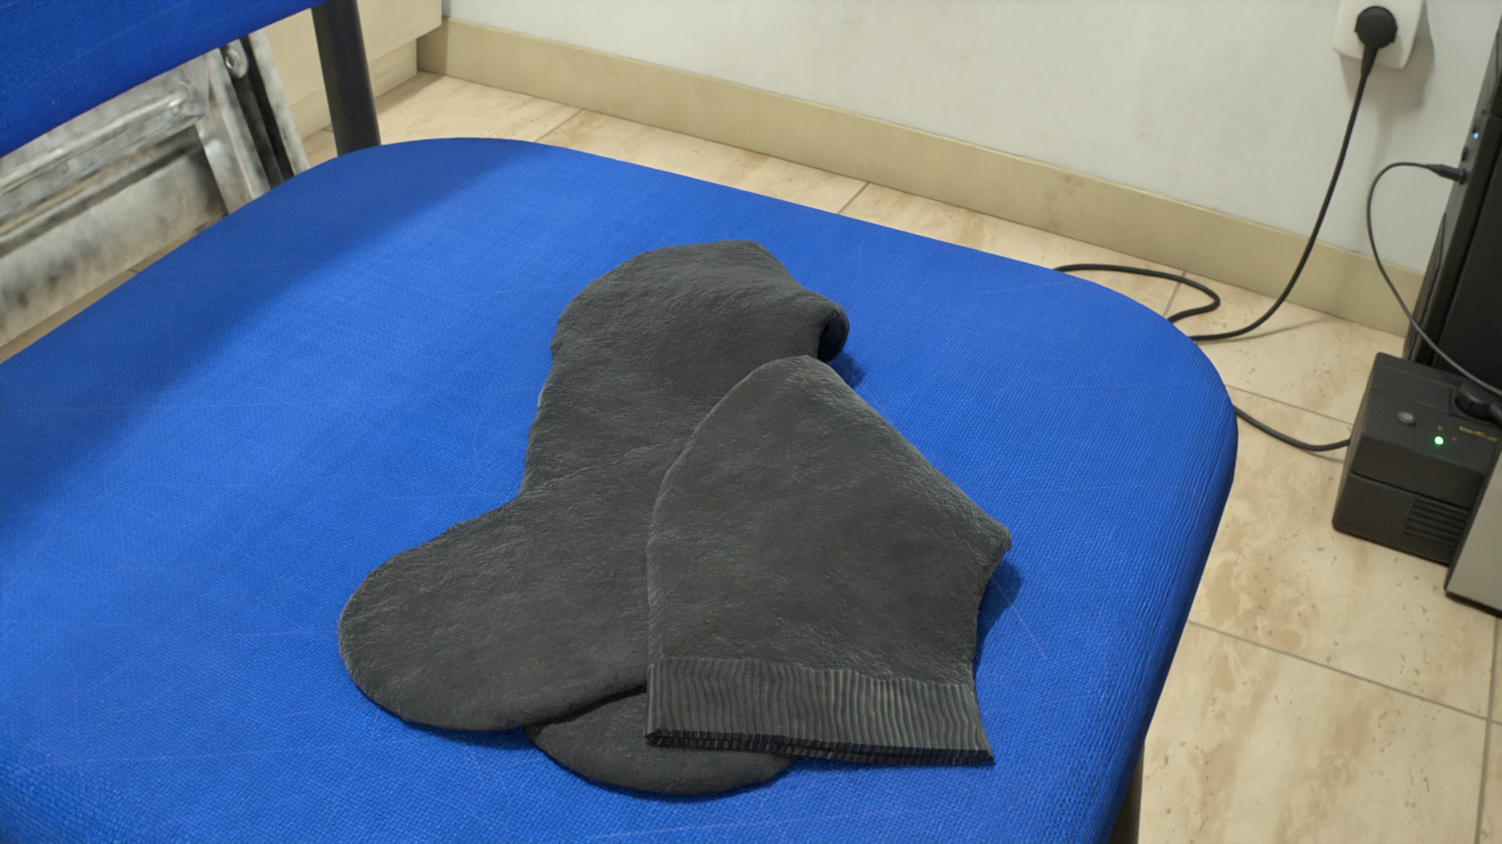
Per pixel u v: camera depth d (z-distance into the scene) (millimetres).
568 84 1849
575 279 626
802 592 448
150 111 1132
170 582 460
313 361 558
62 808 389
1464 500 1219
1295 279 1523
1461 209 1277
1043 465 542
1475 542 1183
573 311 591
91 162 1106
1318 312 1602
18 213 1020
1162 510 530
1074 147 1639
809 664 431
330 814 391
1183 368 604
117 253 1148
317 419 531
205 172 1223
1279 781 1046
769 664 427
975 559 466
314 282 604
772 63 1736
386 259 625
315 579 467
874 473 481
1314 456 1379
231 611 452
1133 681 465
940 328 611
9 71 491
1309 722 1096
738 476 487
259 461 511
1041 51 1600
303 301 592
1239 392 1457
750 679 422
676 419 534
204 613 450
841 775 417
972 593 460
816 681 427
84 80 526
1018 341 608
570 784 406
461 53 1889
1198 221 1612
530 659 425
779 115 1756
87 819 387
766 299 564
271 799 393
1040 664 458
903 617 453
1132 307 641
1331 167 1530
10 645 428
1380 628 1188
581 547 468
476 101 1857
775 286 571
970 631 453
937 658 445
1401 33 1395
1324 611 1201
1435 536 1246
